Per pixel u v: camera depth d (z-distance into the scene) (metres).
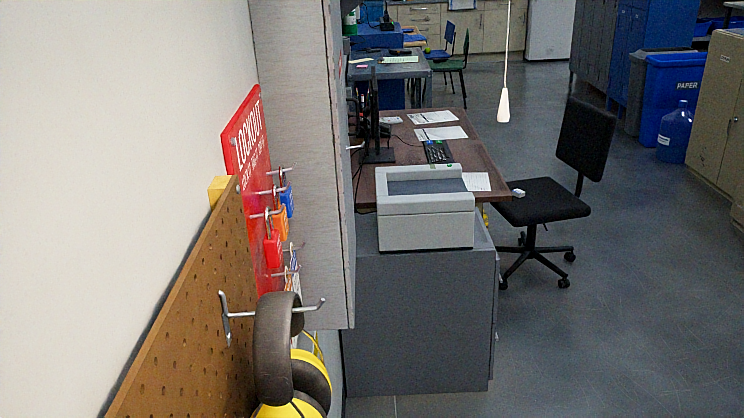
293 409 0.547
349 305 1.101
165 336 0.396
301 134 0.946
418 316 2.311
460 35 8.182
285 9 0.858
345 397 2.488
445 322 2.327
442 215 2.114
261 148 0.858
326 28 0.871
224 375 0.539
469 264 2.204
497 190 2.569
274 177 0.980
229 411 0.550
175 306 0.418
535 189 3.225
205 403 0.477
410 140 3.228
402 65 4.294
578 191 3.207
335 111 0.930
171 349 0.406
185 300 0.441
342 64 1.175
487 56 8.384
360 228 2.389
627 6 5.389
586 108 3.007
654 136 4.941
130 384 0.340
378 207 2.097
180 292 0.430
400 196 2.129
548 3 7.851
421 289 2.253
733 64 3.869
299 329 0.616
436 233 2.148
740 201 3.587
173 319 0.413
